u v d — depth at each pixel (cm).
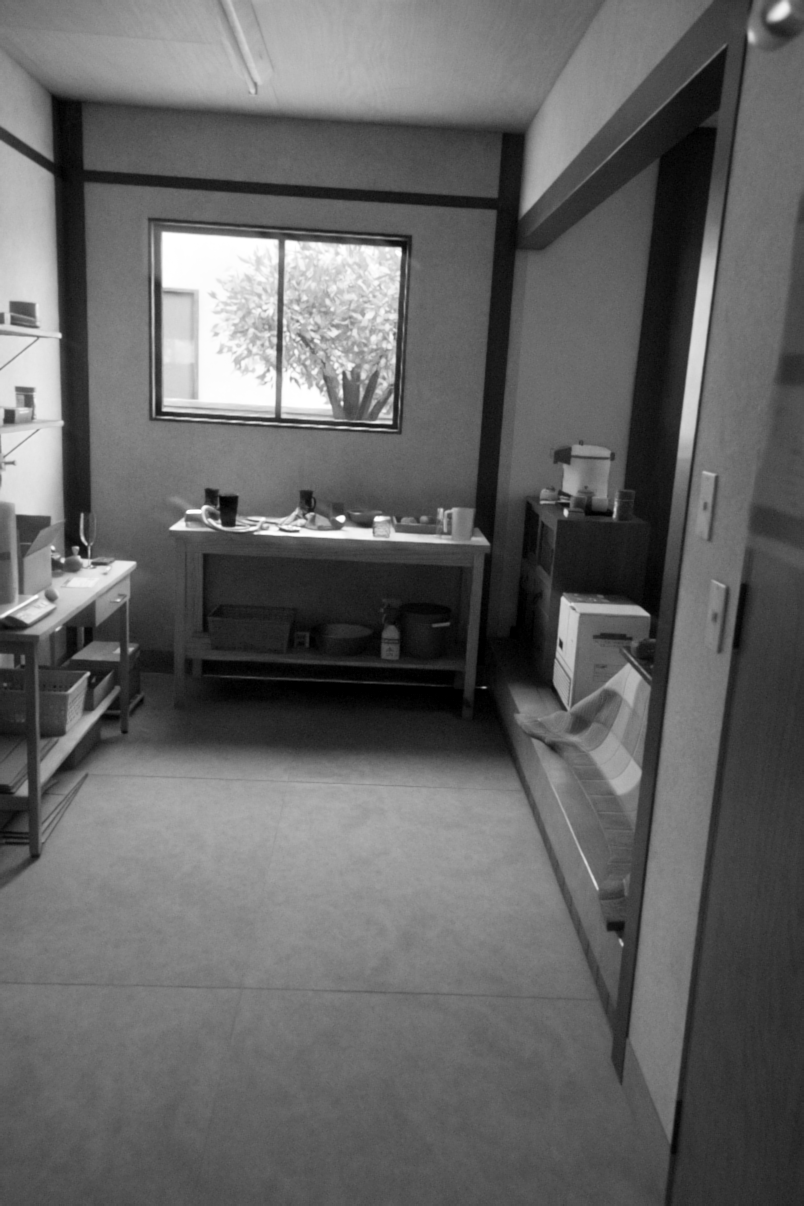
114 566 395.8
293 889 298.4
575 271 466.1
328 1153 198.9
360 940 273.3
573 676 375.5
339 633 485.7
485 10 309.0
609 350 474.4
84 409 473.2
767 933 147.7
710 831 172.6
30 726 299.8
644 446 483.6
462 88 389.0
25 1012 236.7
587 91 315.4
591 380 477.2
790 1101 138.5
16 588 310.1
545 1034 238.5
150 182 452.4
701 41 201.5
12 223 394.7
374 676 506.1
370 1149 200.4
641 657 327.0
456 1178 194.6
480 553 441.3
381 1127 206.3
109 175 451.4
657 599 500.5
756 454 162.1
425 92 396.9
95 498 483.0
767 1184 145.1
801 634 140.5
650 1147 200.5
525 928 284.2
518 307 468.9
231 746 409.7
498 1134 206.3
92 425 475.4
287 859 316.6
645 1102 204.8
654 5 241.0
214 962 259.8
